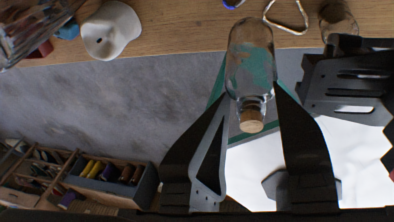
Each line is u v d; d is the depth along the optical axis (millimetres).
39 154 3084
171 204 126
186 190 127
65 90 2083
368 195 577
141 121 2097
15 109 2645
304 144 105
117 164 2768
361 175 528
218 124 163
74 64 1801
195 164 133
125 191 2353
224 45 379
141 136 2272
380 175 511
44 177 3238
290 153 105
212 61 1454
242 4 324
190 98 1732
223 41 374
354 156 490
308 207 96
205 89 1632
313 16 308
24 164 3537
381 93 177
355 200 608
